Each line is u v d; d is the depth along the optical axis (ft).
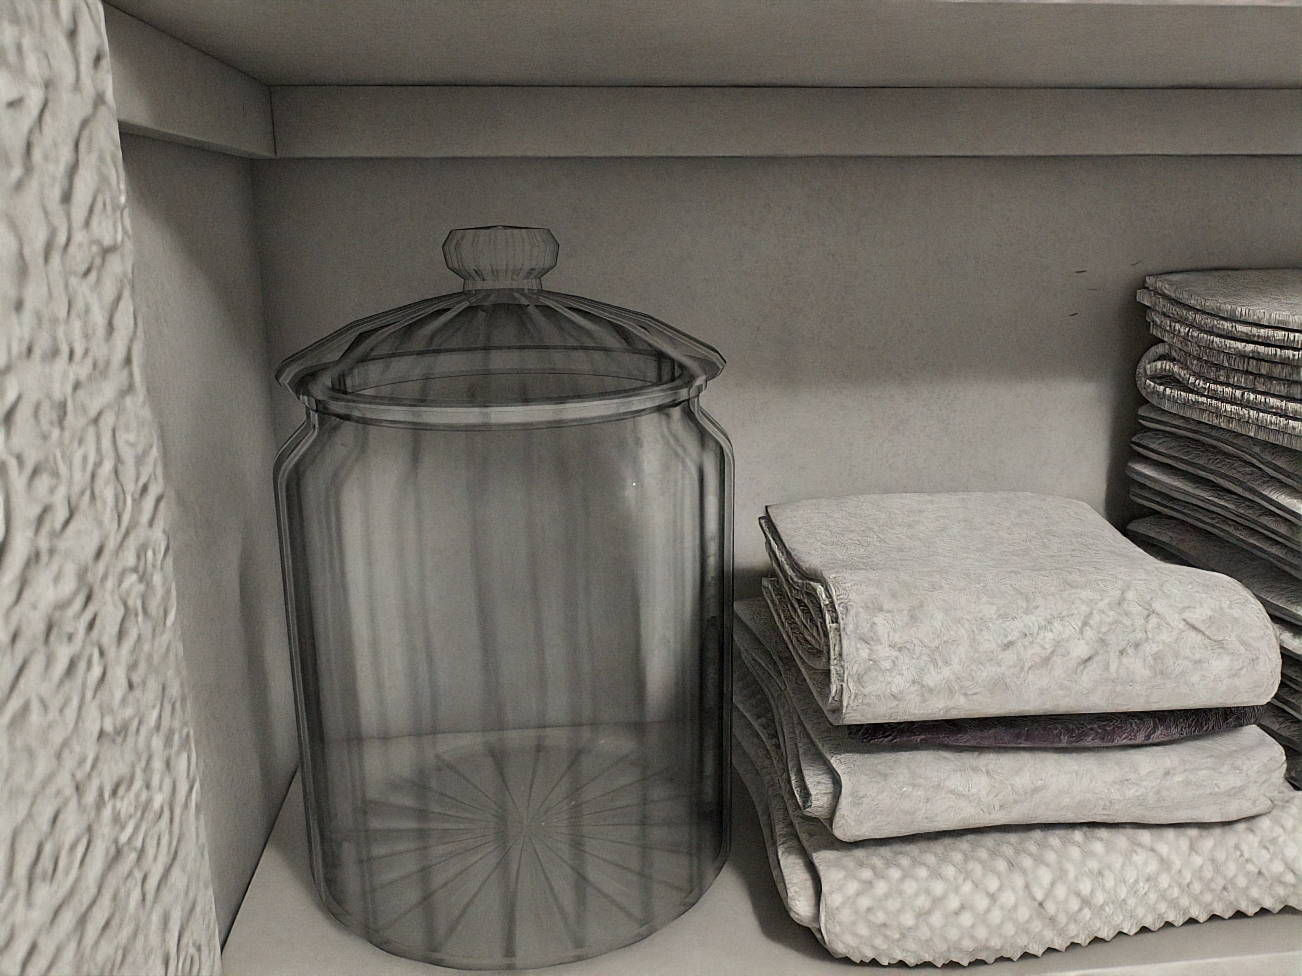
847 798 1.594
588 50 1.645
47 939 0.618
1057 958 1.687
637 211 2.217
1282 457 1.930
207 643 1.732
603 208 2.208
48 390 0.645
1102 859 1.657
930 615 1.549
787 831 1.806
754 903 1.829
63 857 0.642
